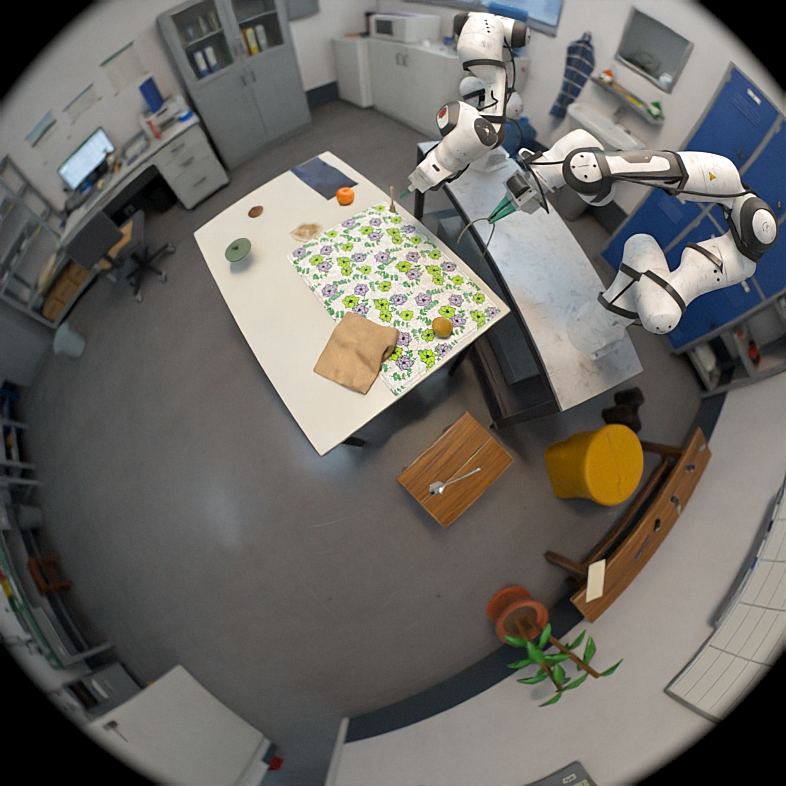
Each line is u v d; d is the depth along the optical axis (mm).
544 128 1588
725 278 327
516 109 680
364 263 849
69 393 1519
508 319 1254
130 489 1344
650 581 780
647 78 628
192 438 1443
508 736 451
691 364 1513
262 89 1512
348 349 780
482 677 933
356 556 1288
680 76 420
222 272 862
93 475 1351
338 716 944
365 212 906
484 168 1000
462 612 1189
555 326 831
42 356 1568
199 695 821
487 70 439
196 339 1602
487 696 772
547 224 942
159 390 1519
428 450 991
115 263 1248
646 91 714
